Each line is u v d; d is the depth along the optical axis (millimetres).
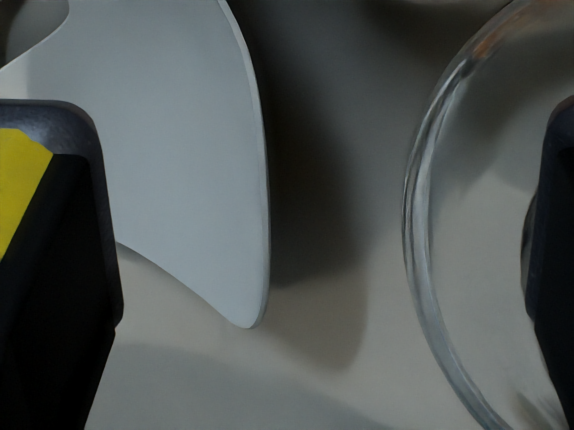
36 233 81
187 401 349
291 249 307
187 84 289
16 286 77
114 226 321
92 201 91
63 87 311
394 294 298
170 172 304
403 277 295
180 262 306
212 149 287
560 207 88
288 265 310
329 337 314
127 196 317
